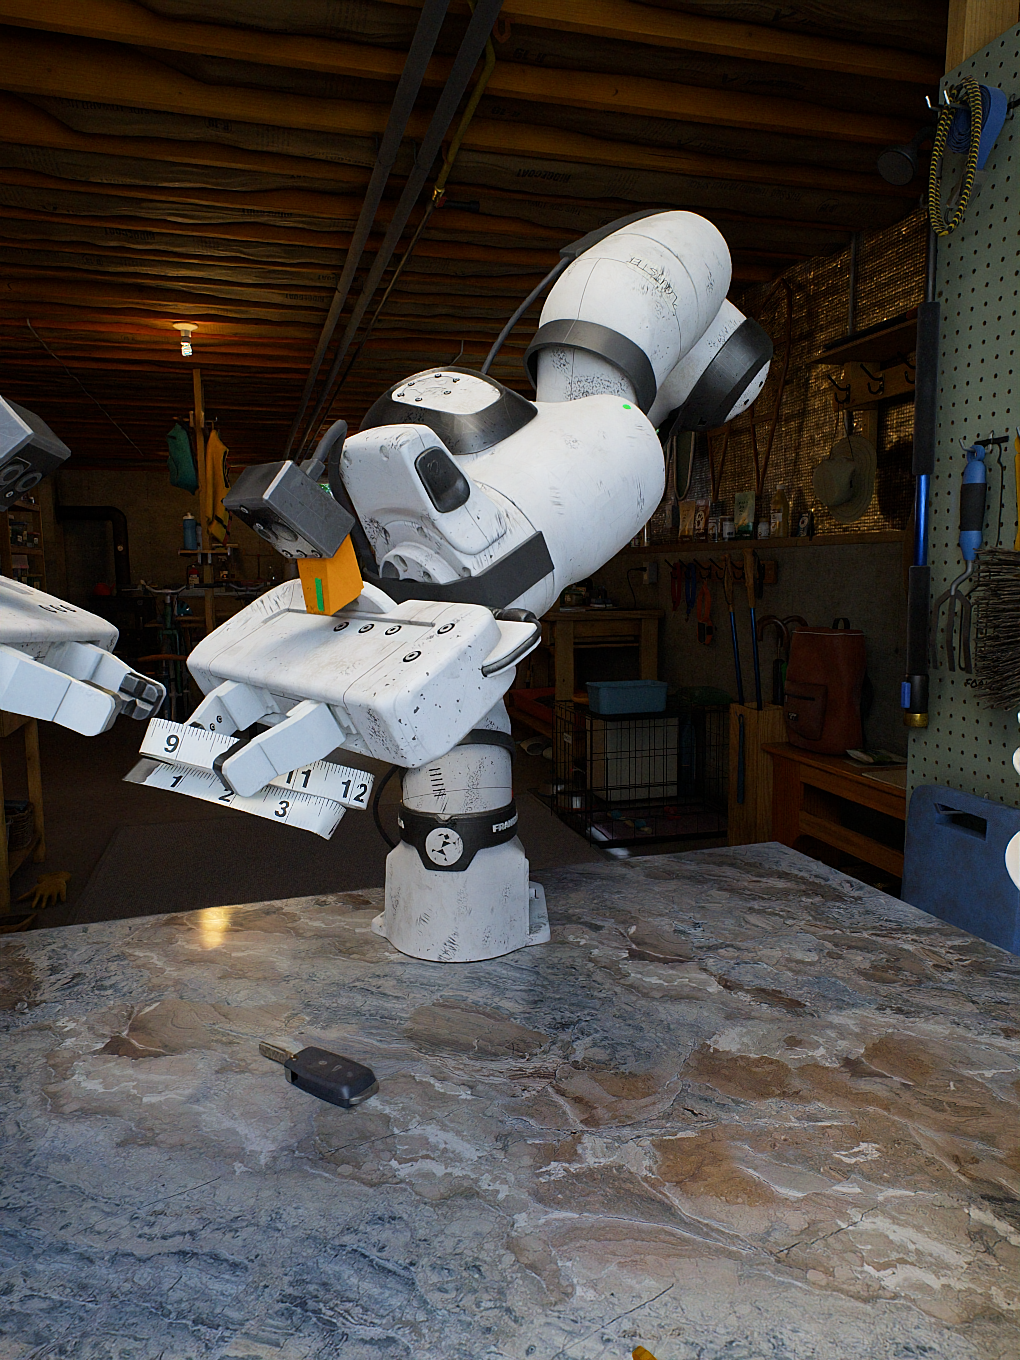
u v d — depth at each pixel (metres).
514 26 2.117
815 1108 0.641
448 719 0.366
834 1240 0.518
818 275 3.565
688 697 3.905
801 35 2.183
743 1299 0.478
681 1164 0.582
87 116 2.451
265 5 1.996
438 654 0.367
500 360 5.276
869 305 3.295
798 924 0.965
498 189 2.930
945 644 1.389
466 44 1.997
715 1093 0.659
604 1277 0.492
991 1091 0.662
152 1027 0.764
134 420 7.444
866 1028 0.750
